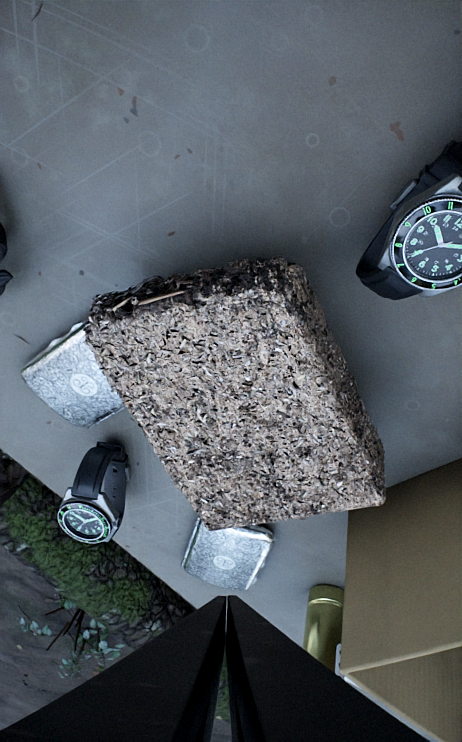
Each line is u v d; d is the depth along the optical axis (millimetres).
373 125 275
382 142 279
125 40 272
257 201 309
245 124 286
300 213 308
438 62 252
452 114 264
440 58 250
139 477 474
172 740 56
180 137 296
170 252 339
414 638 322
